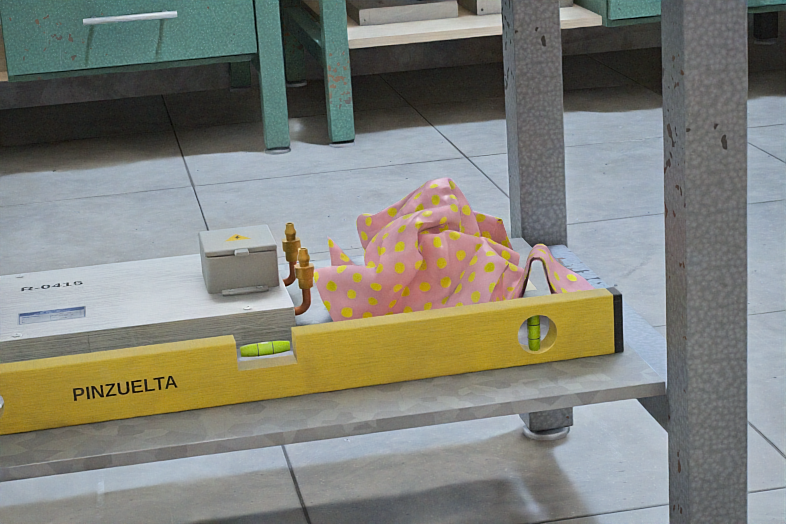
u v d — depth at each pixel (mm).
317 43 3338
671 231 1311
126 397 1352
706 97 1252
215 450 1307
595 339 1425
